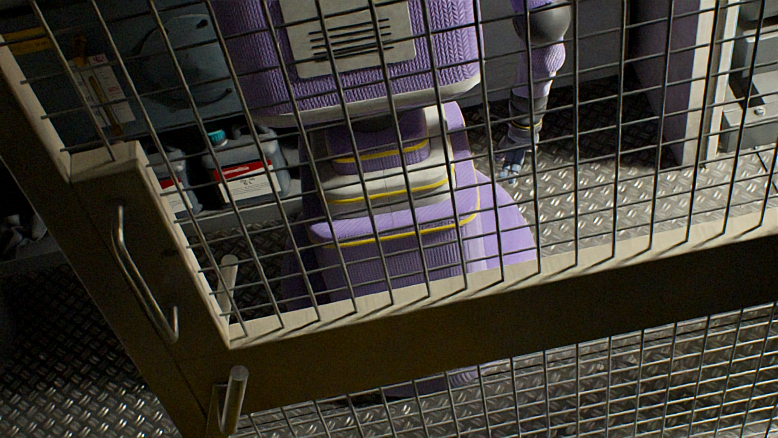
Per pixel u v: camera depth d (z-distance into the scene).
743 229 1.121
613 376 2.251
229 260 1.138
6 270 2.642
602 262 1.120
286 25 0.818
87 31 2.212
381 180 1.975
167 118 2.437
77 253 0.958
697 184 2.534
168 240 0.964
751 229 1.119
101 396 2.401
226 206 2.664
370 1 0.807
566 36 2.549
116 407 2.377
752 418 2.149
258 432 1.289
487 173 2.647
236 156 2.539
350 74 1.709
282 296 2.502
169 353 1.106
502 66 2.590
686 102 2.393
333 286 2.156
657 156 1.005
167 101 2.397
